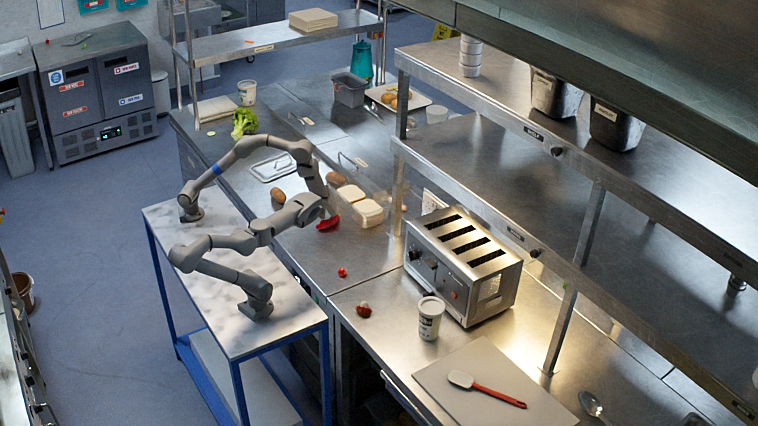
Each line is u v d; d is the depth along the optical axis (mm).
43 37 4591
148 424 2715
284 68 6306
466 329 2070
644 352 1978
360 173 2802
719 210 1319
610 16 371
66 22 4654
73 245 3798
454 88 1872
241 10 7091
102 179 4472
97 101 4510
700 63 333
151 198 4277
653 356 1961
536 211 1884
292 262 2362
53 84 4217
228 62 6448
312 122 3205
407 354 1972
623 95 418
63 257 3692
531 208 1896
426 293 2142
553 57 464
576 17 414
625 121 1446
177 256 1710
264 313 2058
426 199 2495
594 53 493
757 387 1275
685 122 380
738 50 284
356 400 2633
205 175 2392
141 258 3726
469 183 2002
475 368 1911
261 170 2865
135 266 3660
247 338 1978
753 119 339
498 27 503
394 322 2090
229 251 2343
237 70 6256
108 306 3356
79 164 4653
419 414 1842
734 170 357
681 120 382
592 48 493
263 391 2628
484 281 1969
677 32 322
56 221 4009
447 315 2124
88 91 4423
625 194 1440
